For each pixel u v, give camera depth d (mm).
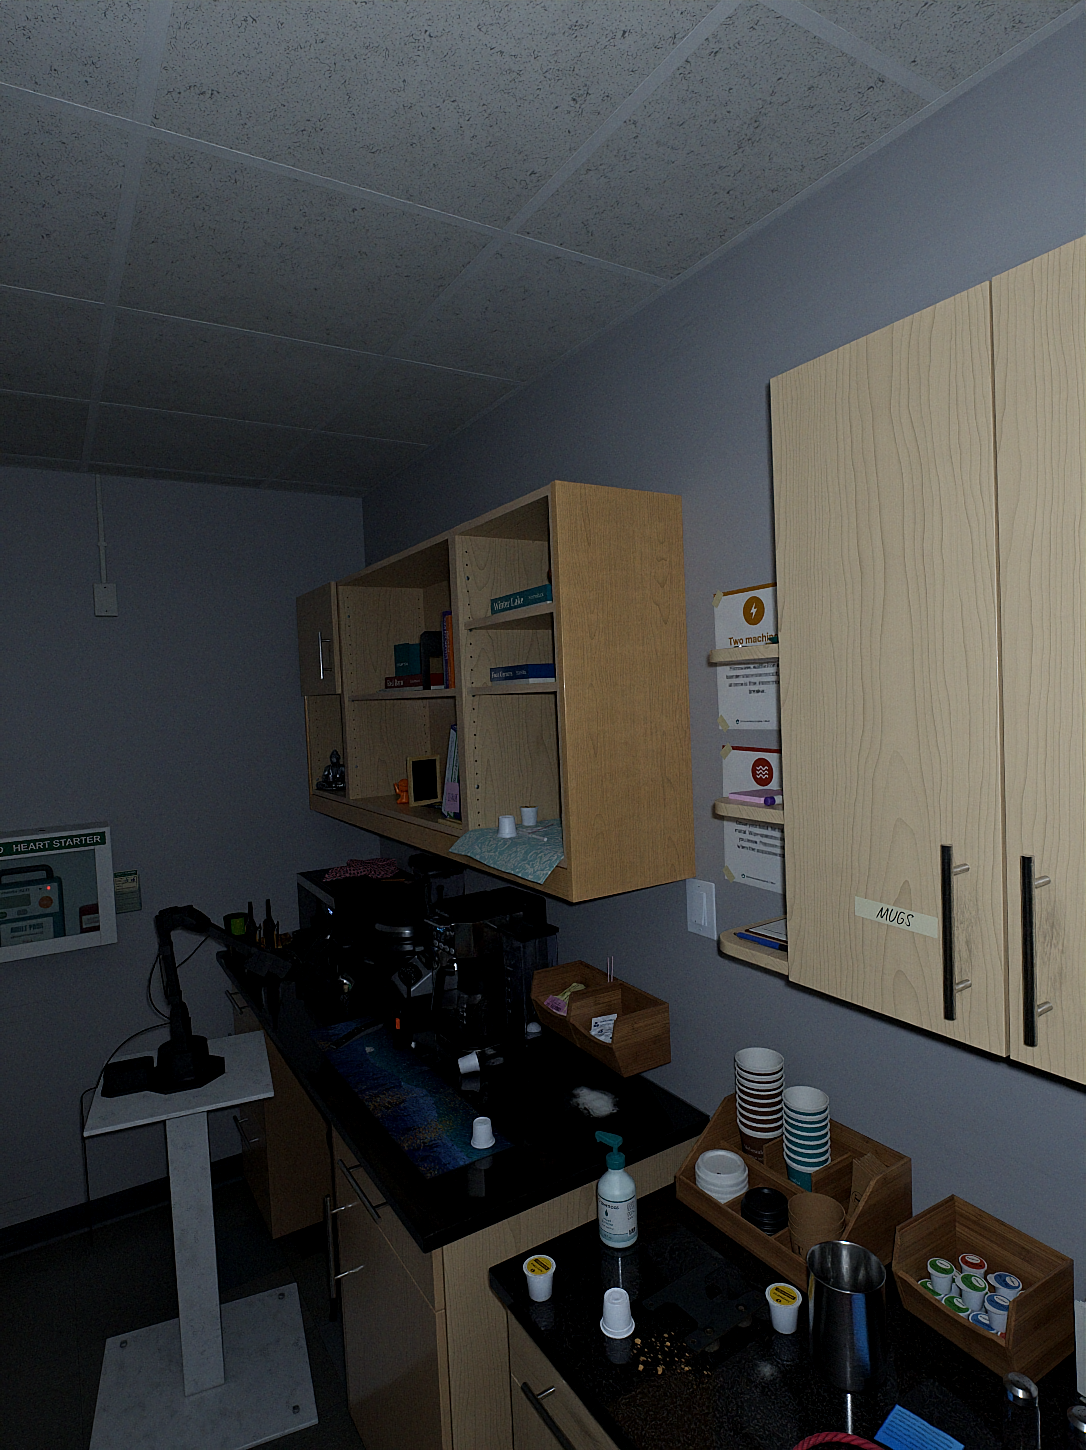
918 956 942
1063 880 801
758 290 1515
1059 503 784
